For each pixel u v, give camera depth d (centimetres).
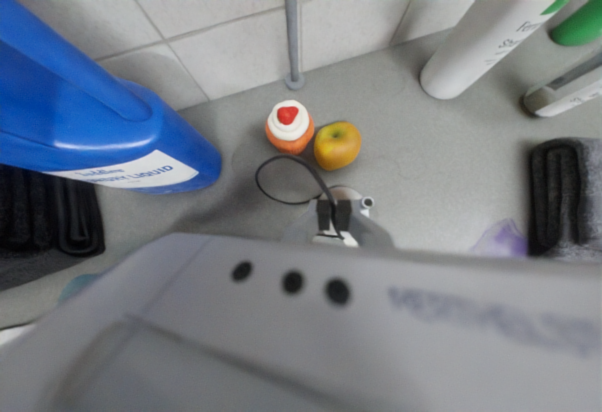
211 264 5.7
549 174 22.3
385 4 23.1
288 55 25.4
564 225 19.9
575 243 19.3
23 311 22.0
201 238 7.1
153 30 18.1
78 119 11.8
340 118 26.4
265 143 25.8
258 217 23.8
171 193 24.6
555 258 20.1
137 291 5.2
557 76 22.1
